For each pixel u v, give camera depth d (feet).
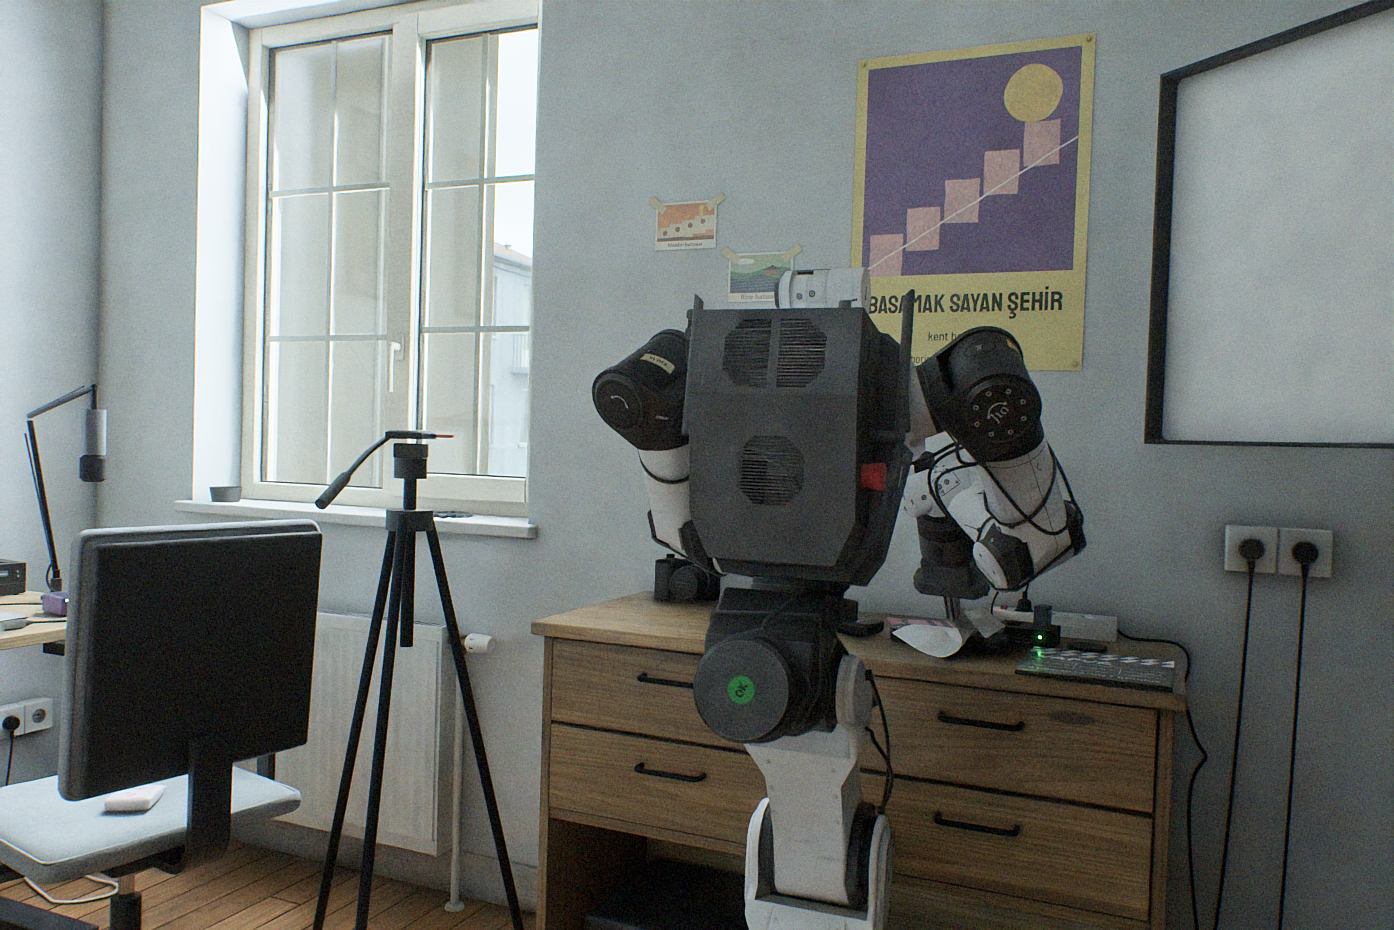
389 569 6.896
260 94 10.044
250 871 8.908
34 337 9.602
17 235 9.421
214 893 8.467
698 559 4.976
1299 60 4.402
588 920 6.533
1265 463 6.241
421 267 9.377
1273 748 6.246
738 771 5.943
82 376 10.048
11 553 9.488
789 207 7.392
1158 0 6.435
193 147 9.658
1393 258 4.037
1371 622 6.039
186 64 9.678
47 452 9.759
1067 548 4.492
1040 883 5.301
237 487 9.828
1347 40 4.224
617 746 6.248
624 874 7.469
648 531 7.867
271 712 6.159
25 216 9.481
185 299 9.726
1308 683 6.169
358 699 7.034
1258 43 4.468
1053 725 5.265
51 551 8.145
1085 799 5.210
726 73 7.566
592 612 6.782
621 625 6.343
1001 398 3.952
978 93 6.859
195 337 9.682
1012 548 4.444
